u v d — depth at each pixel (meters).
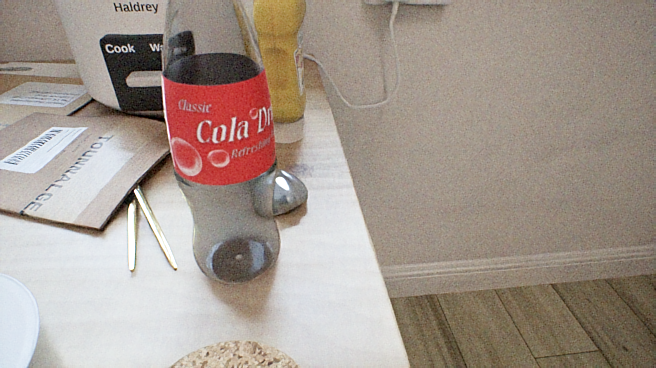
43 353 0.208
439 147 0.835
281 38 0.319
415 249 1.033
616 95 0.803
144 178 0.344
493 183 0.918
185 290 0.244
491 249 1.070
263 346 0.208
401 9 0.650
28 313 0.207
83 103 0.460
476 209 0.965
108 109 0.459
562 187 0.952
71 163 0.342
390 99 0.681
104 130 0.375
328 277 0.255
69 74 0.546
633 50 0.743
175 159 0.197
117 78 0.360
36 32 0.607
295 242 0.281
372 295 0.243
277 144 0.396
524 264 1.104
